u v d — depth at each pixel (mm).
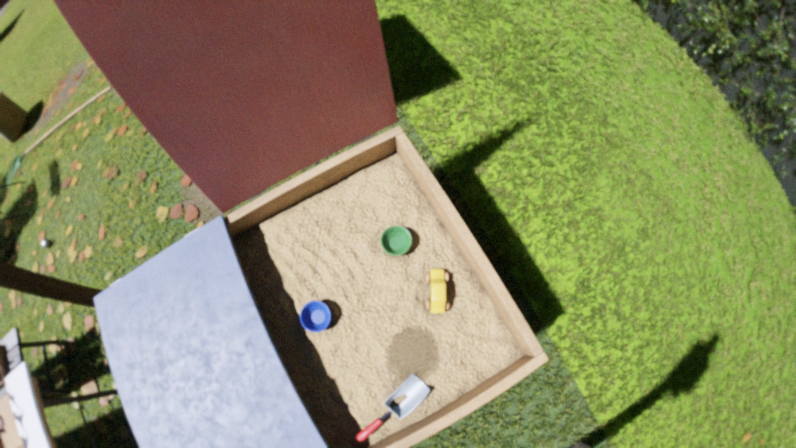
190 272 827
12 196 1583
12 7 3529
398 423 805
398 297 920
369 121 929
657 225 1480
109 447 1076
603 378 1237
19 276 664
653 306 1358
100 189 1565
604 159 1624
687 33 1884
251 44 593
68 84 1961
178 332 769
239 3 514
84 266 1383
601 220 1511
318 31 649
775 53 1168
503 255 1445
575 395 1241
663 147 1645
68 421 1071
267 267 947
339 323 895
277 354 766
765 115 1537
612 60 1882
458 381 848
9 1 4003
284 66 673
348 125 901
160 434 664
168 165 1622
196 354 752
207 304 799
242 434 686
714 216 1496
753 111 1633
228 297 807
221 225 873
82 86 1927
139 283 811
